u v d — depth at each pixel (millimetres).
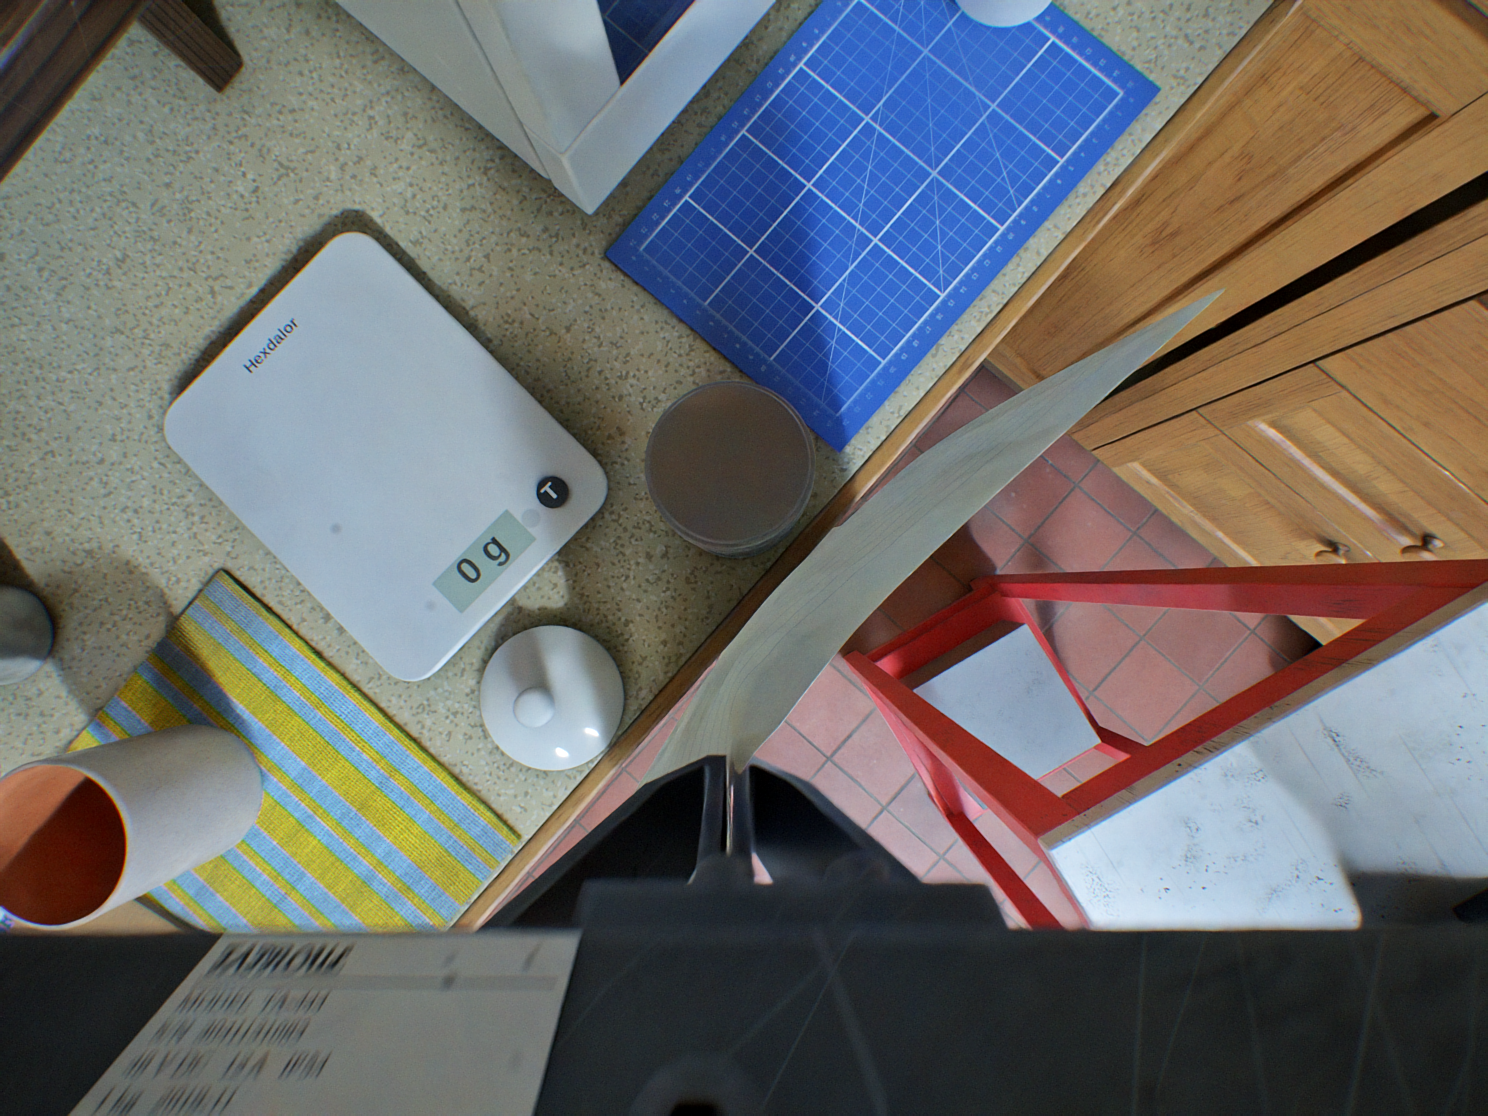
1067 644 1224
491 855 349
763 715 93
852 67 342
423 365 338
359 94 359
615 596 350
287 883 355
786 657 106
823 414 342
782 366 343
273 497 342
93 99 367
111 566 365
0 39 265
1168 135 337
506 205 355
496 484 335
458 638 336
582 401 352
